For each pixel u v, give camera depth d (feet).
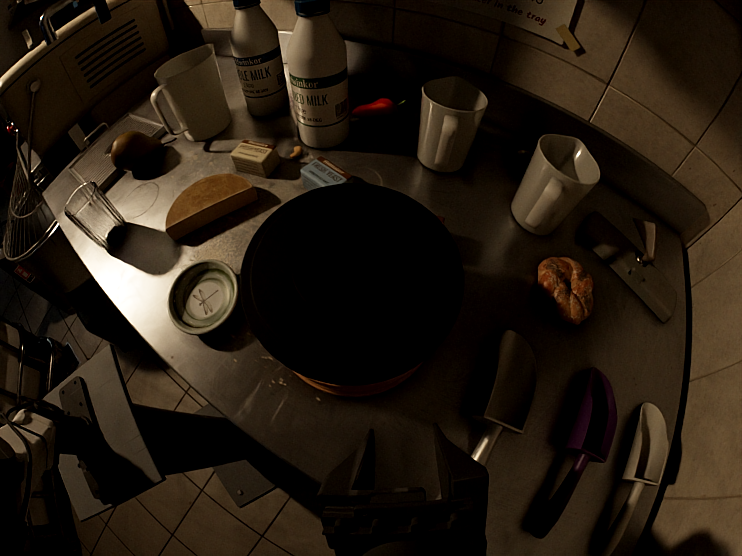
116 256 1.243
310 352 0.672
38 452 0.437
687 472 0.671
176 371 1.000
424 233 0.830
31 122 1.335
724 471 0.445
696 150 0.986
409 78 1.767
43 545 1.285
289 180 1.453
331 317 0.715
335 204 0.876
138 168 1.521
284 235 0.824
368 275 0.767
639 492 0.638
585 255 1.264
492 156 1.567
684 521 0.487
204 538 2.605
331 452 0.891
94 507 0.804
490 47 1.383
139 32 1.875
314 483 3.134
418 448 0.898
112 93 2.047
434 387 0.999
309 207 0.871
